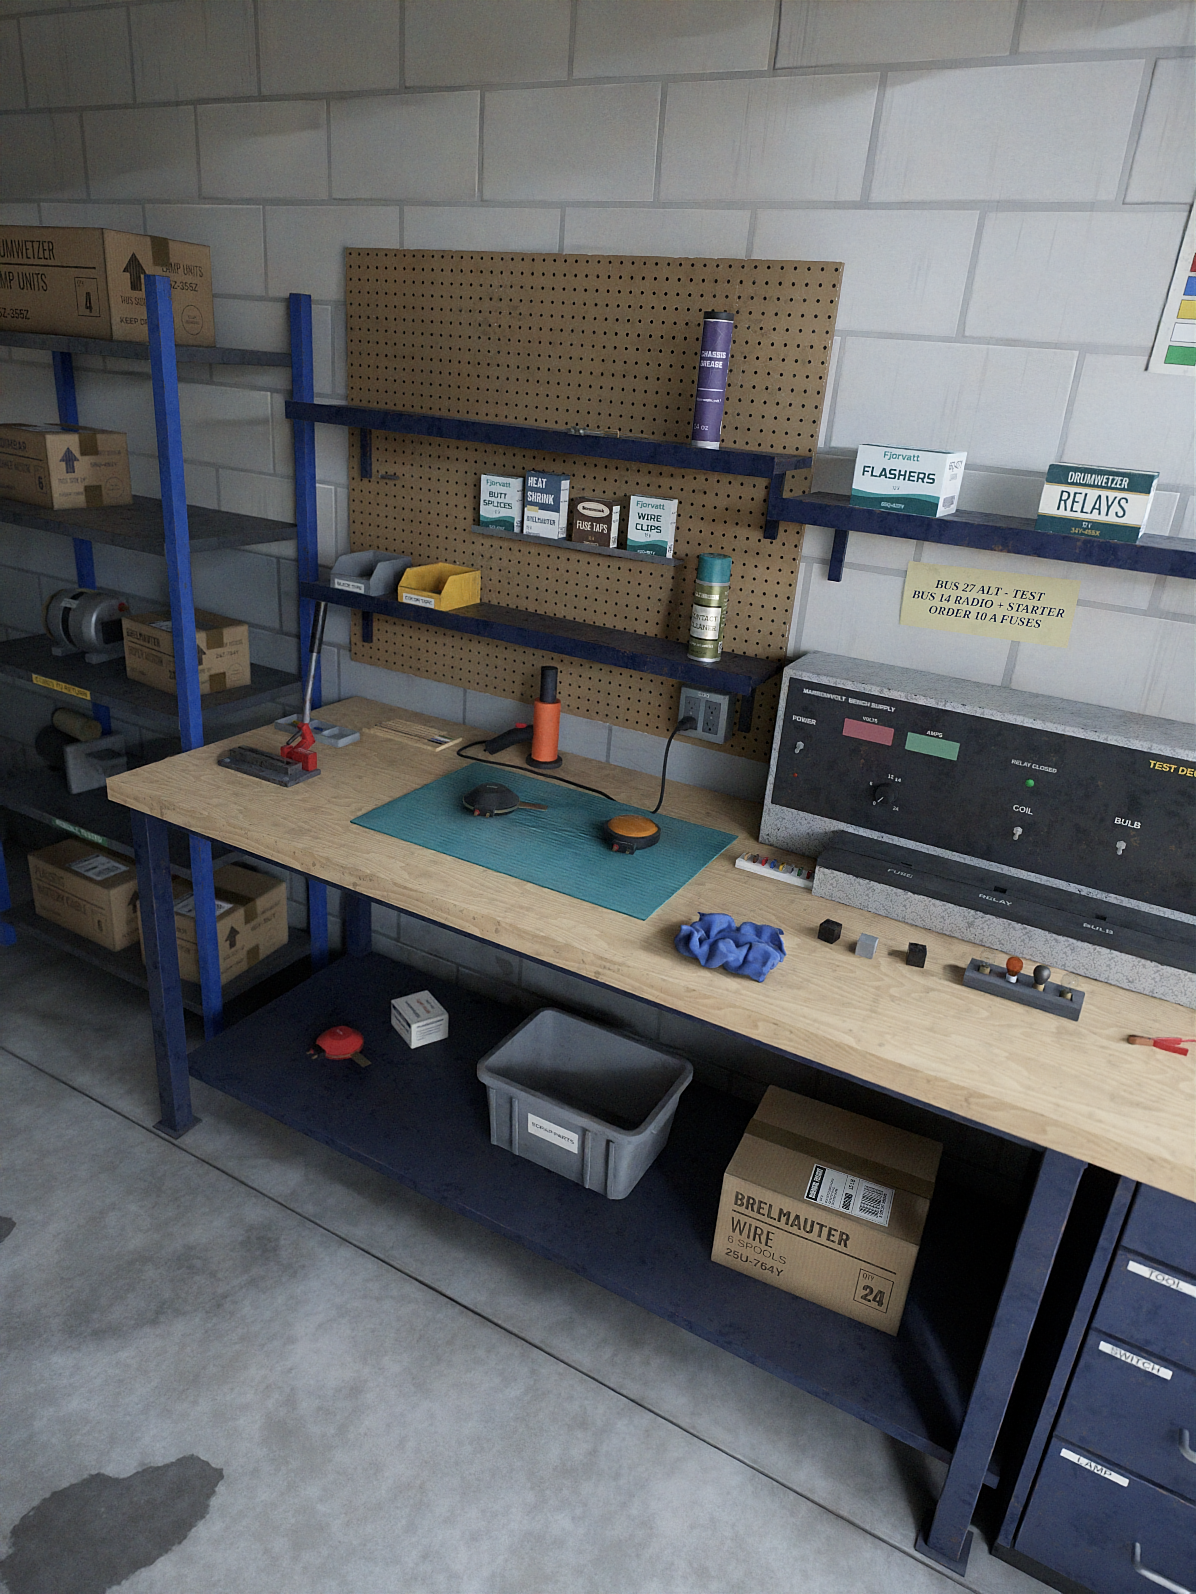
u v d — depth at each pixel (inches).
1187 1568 59.58
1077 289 67.20
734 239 76.61
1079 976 66.39
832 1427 74.99
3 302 94.57
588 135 79.48
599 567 89.17
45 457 99.71
